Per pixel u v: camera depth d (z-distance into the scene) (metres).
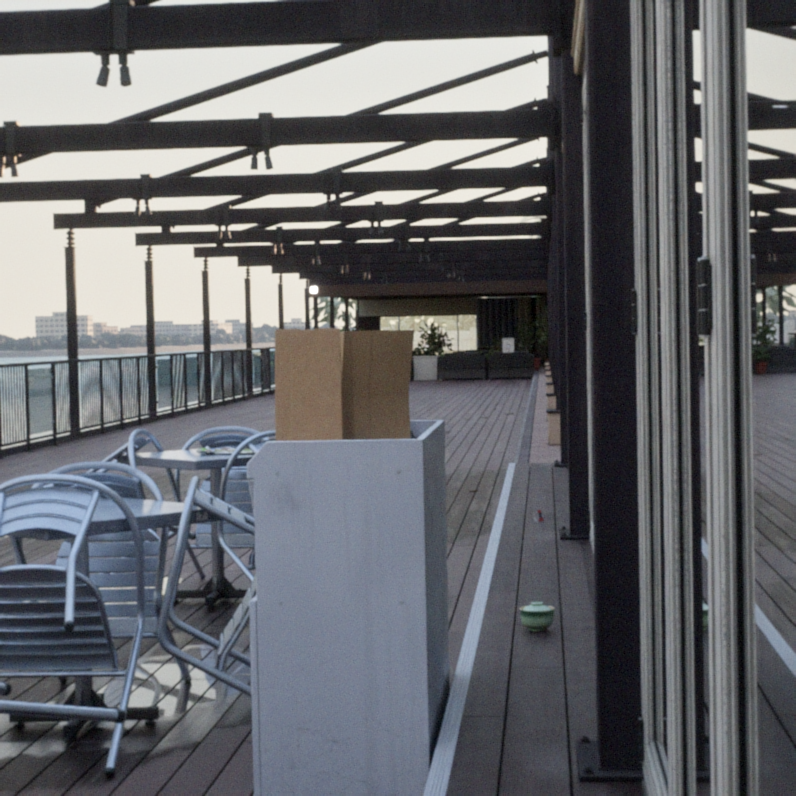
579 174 8.333
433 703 4.425
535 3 8.382
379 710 4.242
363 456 4.219
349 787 4.256
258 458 4.241
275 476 4.239
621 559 3.906
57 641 5.383
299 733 4.261
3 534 5.288
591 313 3.964
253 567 8.042
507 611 6.264
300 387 4.663
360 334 4.765
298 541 4.241
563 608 6.304
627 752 3.923
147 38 8.551
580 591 6.704
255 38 8.505
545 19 8.381
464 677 5.068
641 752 3.876
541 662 5.289
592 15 3.863
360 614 4.236
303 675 4.254
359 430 4.775
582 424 8.382
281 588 4.250
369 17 8.453
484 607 6.353
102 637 5.375
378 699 4.241
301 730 4.260
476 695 4.830
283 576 4.248
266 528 4.247
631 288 3.879
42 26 8.594
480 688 4.924
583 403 8.378
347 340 4.755
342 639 4.242
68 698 5.815
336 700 4.250
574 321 8.365
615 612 3.912
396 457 4.212
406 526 4.217
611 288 3.883
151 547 6.336
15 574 5.228
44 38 8.596
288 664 4.256
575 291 8.358
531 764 4.050
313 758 4.261
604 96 3.866
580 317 8.361
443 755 4.140
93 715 3.448
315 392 4.660
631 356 3.885
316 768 4.261
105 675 5.426
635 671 3.914
